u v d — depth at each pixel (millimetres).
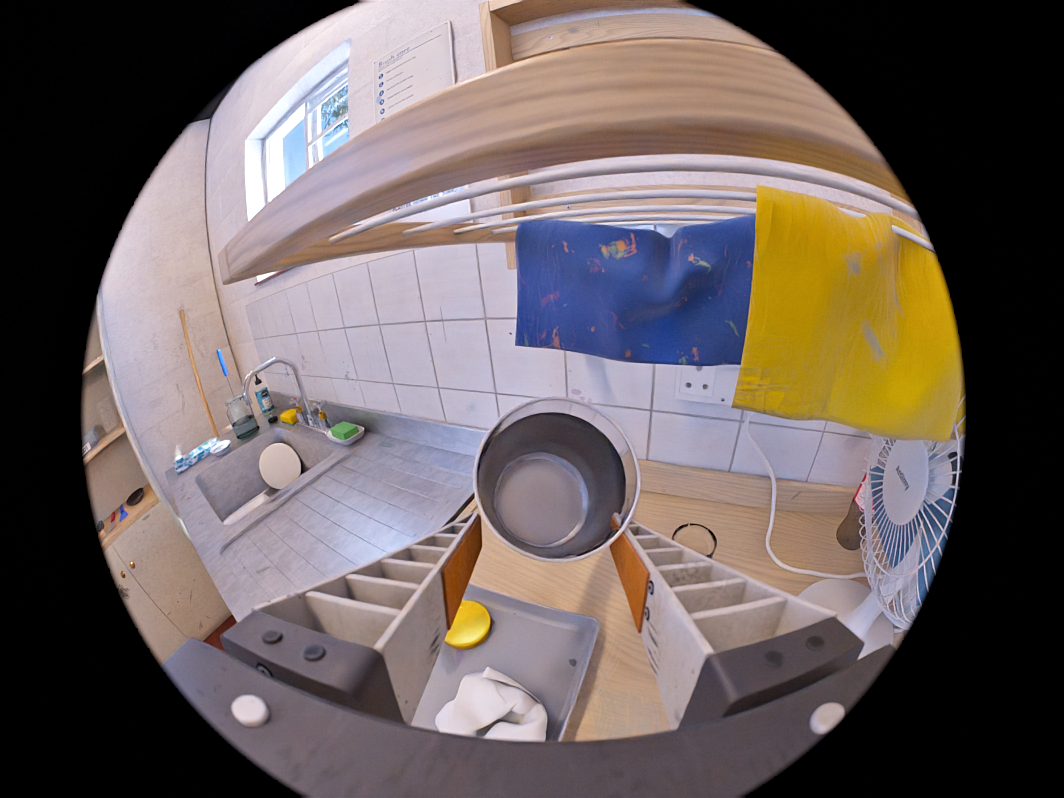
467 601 410
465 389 710
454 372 703
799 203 114
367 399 895
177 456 1120
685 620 56
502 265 548
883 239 91
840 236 106
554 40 306
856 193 63
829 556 367
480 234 332
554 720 264
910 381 106
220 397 1342
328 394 992
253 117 632
